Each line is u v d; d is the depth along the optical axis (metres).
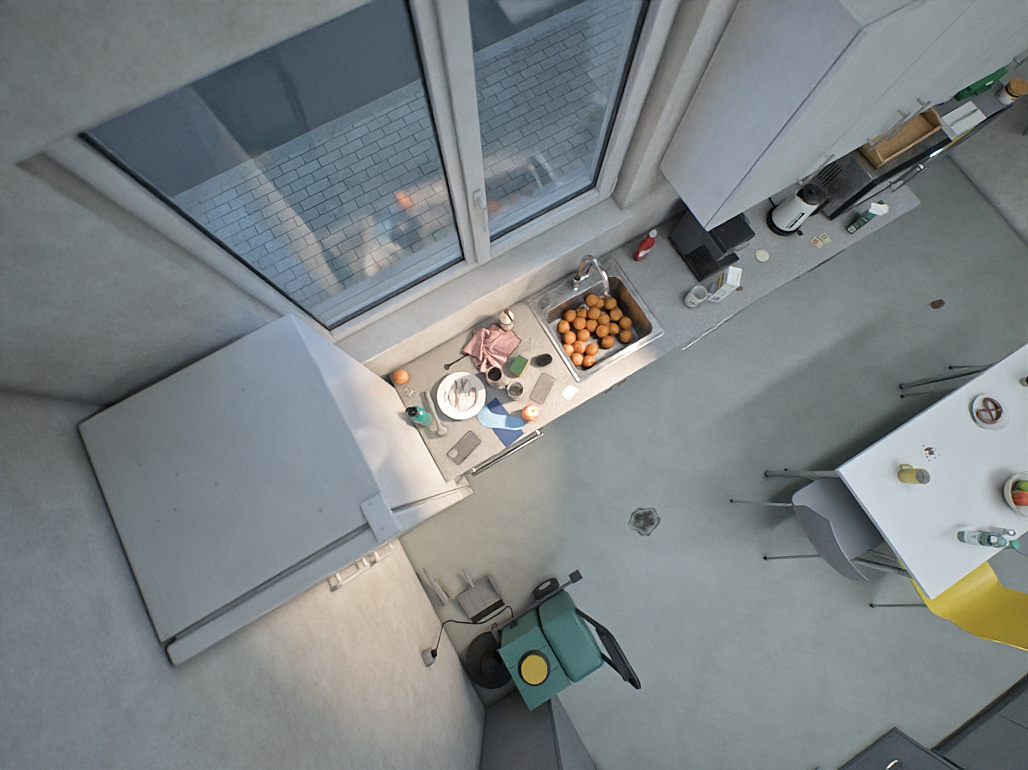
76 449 0.961
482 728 2.310
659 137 1.378
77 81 0.519
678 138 1.398
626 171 1.567
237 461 0.971
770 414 2.862
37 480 0.845
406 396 1.958
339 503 0.953
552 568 2.668
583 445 2.820
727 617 2.612
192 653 0.896
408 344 1.803
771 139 1.110
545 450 2.814
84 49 0.497
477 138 1.042
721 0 0.976
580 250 1.886
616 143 1.387
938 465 2.065
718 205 1.393
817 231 2.127
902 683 2.539
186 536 0.938
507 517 2.729
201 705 0.913
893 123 1.535
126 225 0.739
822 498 2.311
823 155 1.371
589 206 1.685
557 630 2.084
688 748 2.472
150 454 0.974
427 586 2.646
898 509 2.024
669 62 1.143
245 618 0.909
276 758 1.015
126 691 0.792
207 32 0.544
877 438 2.831
